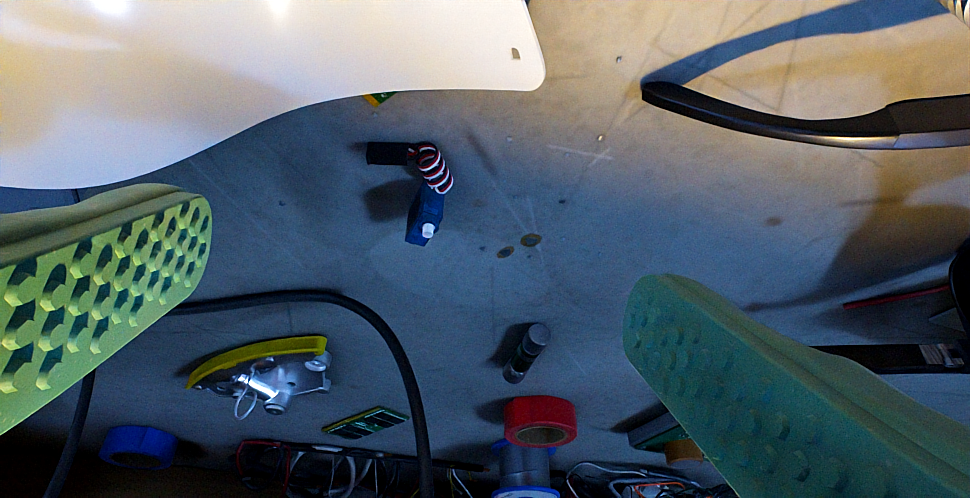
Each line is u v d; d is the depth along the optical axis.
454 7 0.145
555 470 0.515
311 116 0.190
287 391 0.353
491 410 0.401
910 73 0.175
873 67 0.173
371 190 0.218
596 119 0.190
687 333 0.081
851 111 0.187
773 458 0.060
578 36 0.165
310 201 0.224
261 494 0.522
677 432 0.387
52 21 0.126
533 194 0.219
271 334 0.312
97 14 0.130
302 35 0.157
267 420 0.417
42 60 0.127
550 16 0.160
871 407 0.053
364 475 0.483
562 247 0.247
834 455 0.052
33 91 0.128
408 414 0.407
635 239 0.242
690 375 0.080
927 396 0.374
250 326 0.305
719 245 0.245
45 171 0.136
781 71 0.175
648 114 0.188
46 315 0.053
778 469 0.059
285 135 0.196
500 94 0.182
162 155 0.153
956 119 0.144
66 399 0.388
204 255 0.091
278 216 0.231
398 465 0.476
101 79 0.136
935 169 0.208
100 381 0.364
